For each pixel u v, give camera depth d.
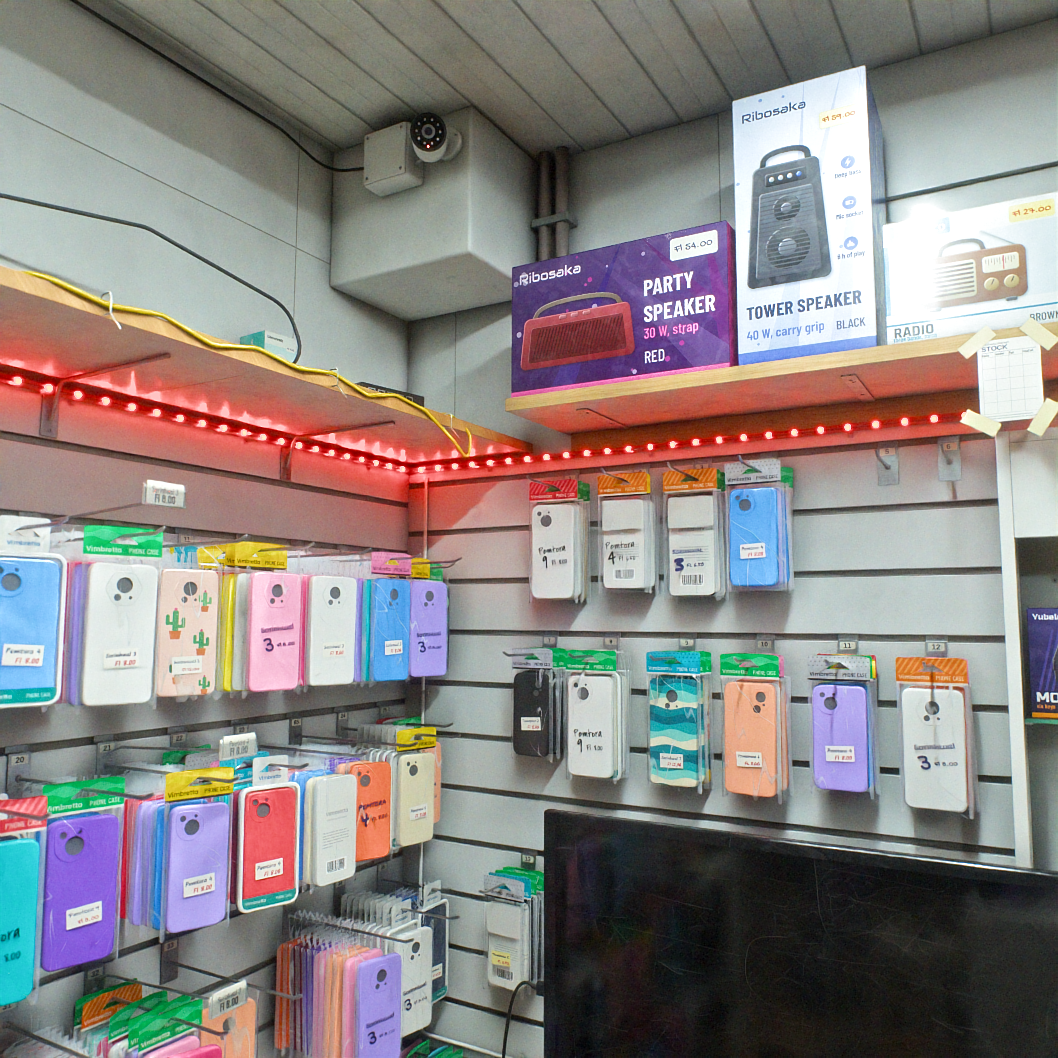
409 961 1.508
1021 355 1.104
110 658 1.030
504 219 1.635
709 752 1.461
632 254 1.406
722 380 1.300
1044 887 1.049
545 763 1.637
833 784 1.299
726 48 1.399
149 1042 1.089
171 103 1.397
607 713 1.485
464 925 1.694
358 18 1.331
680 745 1.433
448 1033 1.690
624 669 1.574
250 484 1.483
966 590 1.310
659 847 1.293
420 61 1.436
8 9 1.175
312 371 1.203
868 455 1.397
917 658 1.260
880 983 1.129
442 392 1.850
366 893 1.597
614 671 1.491
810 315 1.251
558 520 1.584
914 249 1.189
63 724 1.181
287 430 1.519
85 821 1.047
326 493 1.657
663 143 1.629
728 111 1.570
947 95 1.386
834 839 1.372
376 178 1.581
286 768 1.251
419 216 1.593
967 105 1.370
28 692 0.945
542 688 1.570
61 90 1.236
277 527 1.531
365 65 1.446
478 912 1.681
